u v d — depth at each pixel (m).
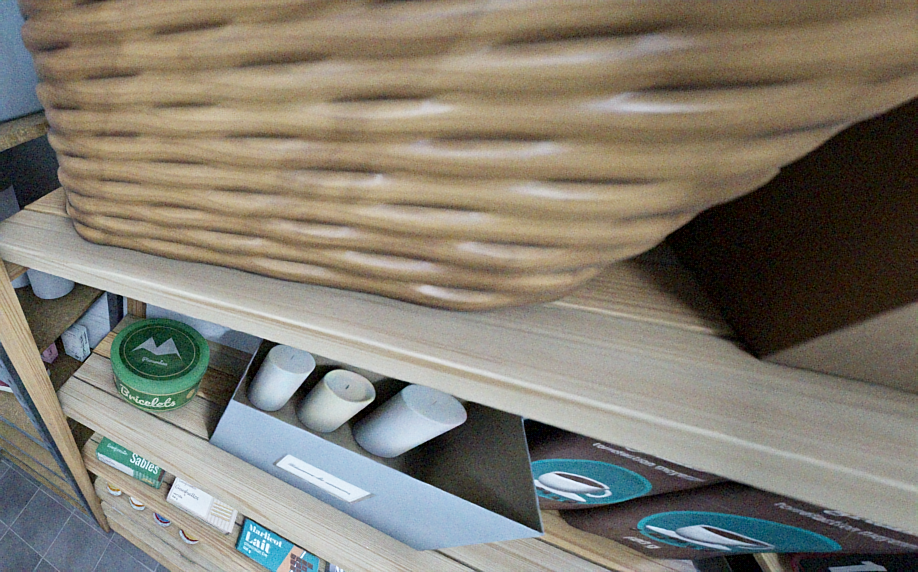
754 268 0.141
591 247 0.123
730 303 0.142
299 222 0.166
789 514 0.243
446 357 0.142
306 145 0.138
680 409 0.115
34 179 0.647
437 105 0.111
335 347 0.166
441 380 0.147
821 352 0.116
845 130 0.136
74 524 1.718
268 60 0.125
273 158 0.146
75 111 0.180
